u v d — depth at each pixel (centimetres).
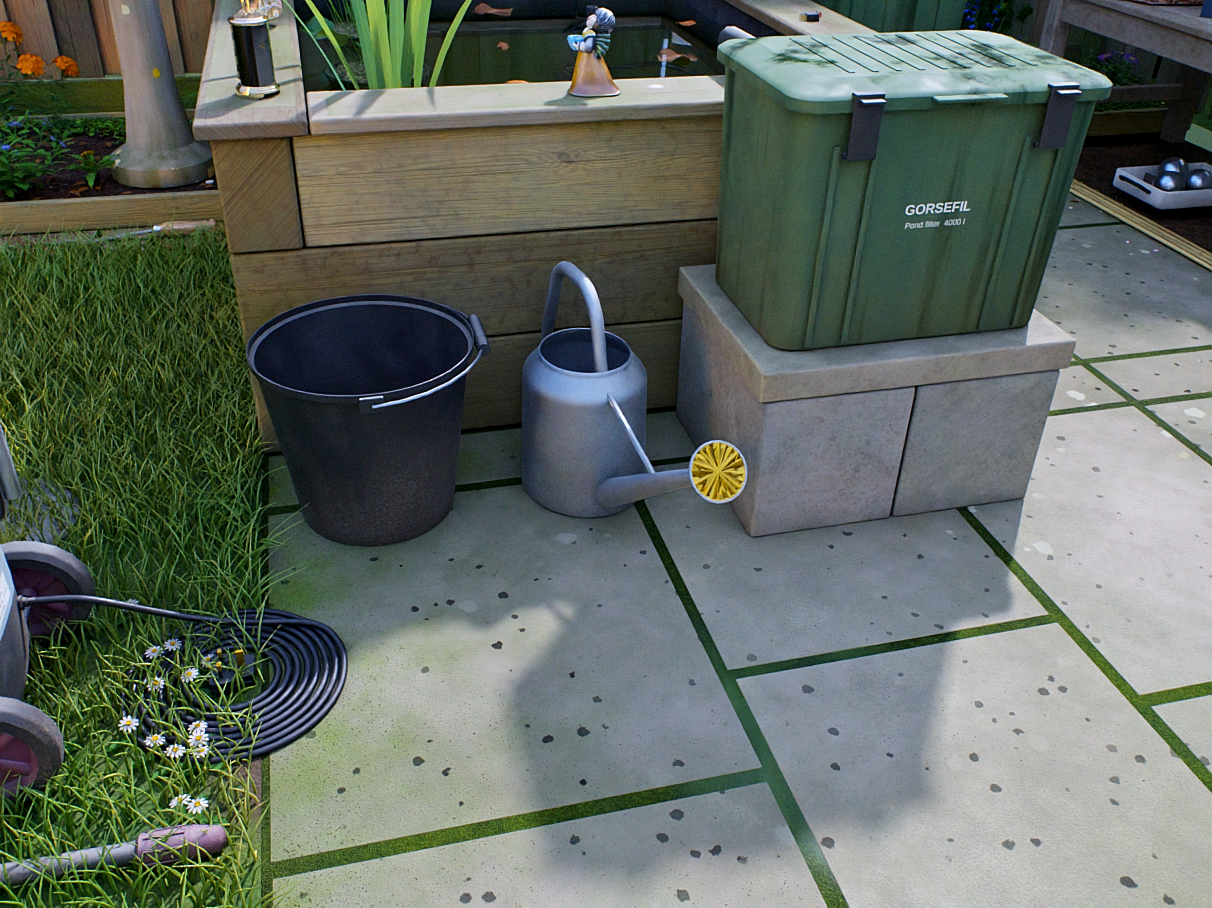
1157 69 376.1
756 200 138.5
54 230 235.2
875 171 128.2
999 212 136.5
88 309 201.6
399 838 107.4
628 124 152.0
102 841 100.8
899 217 133.2
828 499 149.6
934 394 144.5
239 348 188.2
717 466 117.4
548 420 146.6
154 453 156.5
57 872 100.7
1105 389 188.3
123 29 234.7
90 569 134.6
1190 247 242.6
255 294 151.2
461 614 135.3
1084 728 122.0
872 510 152.9
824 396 140.4
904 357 140.2
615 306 166.6
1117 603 140.3
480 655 129.3
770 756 117.4
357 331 154.5
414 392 132.0
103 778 107.0
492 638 131.8
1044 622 136.9
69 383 180.0
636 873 104.7
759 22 210.1
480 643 131.0
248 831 107.6
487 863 105.2
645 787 113.4
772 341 140.7
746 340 143.1
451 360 151.4
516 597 138.3
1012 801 113.1
